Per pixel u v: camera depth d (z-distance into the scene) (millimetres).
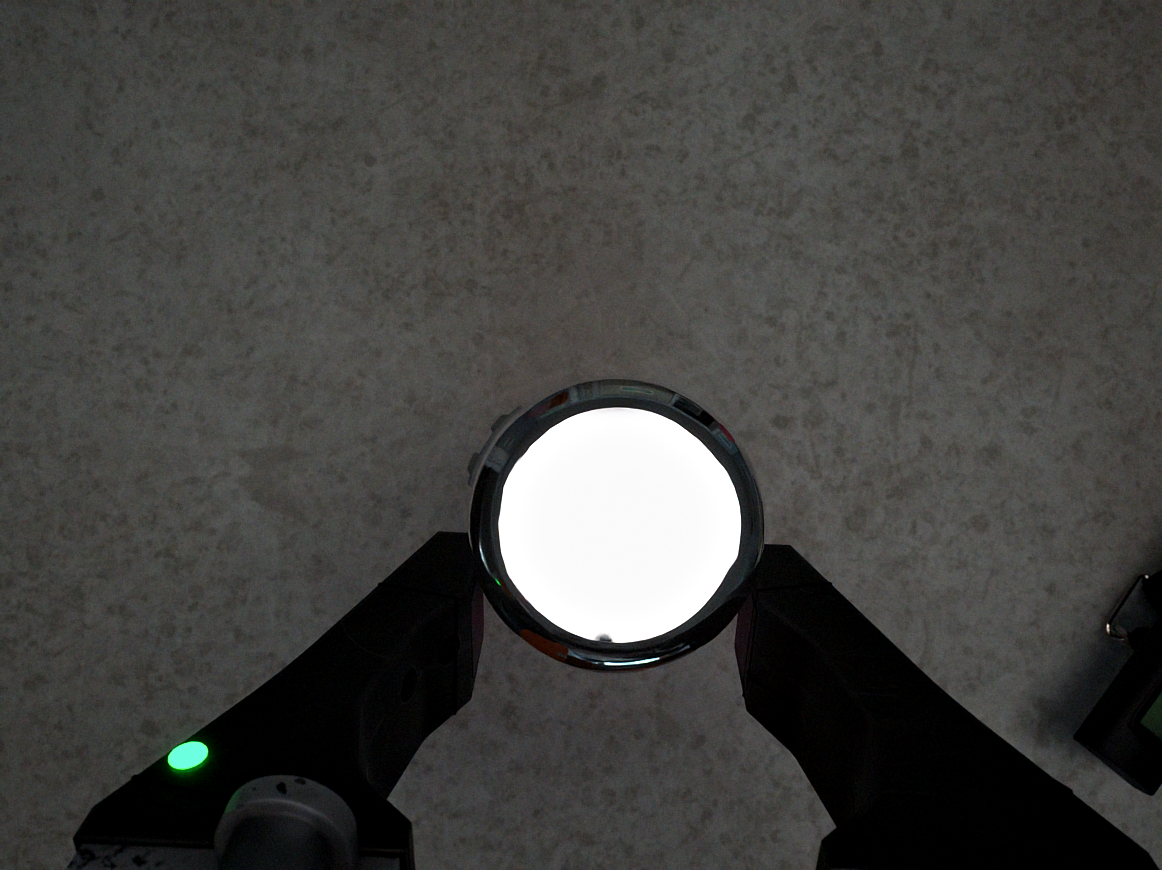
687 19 395
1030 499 382
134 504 381
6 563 380
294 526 381
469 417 384
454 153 391
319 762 130
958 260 388
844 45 394
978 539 381
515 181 390
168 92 392
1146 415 384
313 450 383
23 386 384
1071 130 392
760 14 395
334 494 382
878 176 390
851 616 164
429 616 161
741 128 392
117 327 386
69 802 374
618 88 393
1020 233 389
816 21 395
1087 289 387
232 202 389
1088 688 377
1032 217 389
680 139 391
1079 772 375
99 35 394
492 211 389
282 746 132
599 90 393
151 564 380
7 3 395
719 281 387
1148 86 393
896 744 136
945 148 391
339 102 392
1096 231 389
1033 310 387
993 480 382
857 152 391
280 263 388
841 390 384
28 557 380
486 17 395
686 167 390
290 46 394
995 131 392
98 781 374
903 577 380
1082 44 394
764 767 375
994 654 378
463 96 392
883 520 381
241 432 383
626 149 391
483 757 375
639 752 375
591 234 389
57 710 376
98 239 388
